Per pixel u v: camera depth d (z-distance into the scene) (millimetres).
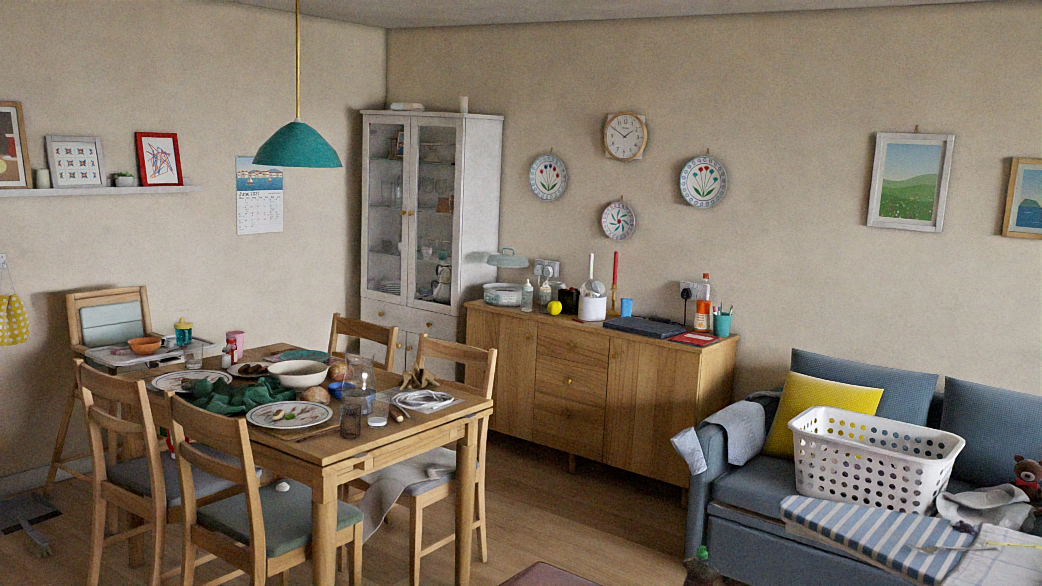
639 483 4420
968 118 3557
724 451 3494
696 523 3452
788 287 4078
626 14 4260
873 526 1934
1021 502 3073
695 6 3907
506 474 4453
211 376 3260
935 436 3262
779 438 3621
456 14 4560
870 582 3074
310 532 2739
